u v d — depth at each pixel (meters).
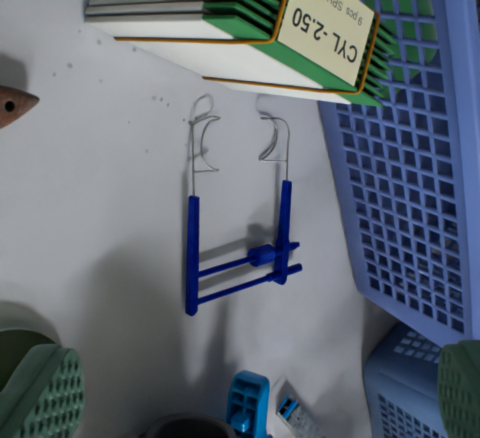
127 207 0.272
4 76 0.219
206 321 0.323
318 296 0.387
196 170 0.295
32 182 0.238
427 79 0.269
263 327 0.357
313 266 0.376
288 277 0.362
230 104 0.300
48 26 0.226
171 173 0.285
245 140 0.312
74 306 0.264
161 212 0.286
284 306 0.366
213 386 0.339
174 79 0.273
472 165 0.263
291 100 0.329
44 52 0.228
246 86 0.277
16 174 0.232
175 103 0.277
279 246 0.340
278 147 0.330
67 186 0.249
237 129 0.307
